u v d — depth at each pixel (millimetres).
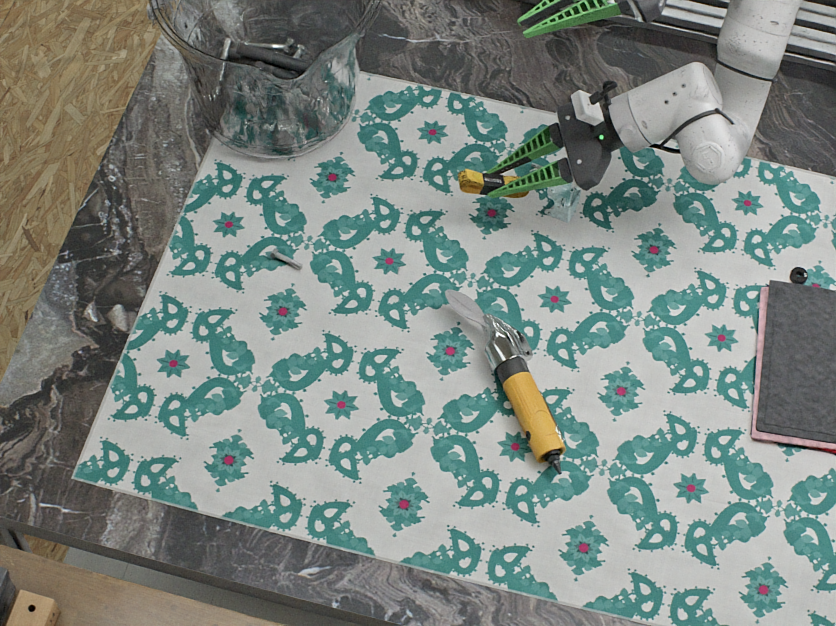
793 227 2280
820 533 2035
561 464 2084
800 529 2038
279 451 2090
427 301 2210
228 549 2019
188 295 2211
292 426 2109
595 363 2162
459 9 2486
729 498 2060
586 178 2102
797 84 2419
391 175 2319
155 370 2150
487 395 2136
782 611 1980
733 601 1987
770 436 2094
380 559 2014
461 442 2099
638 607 1983
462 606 1983
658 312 2205
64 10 3445
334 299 2210
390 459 2086
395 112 2378
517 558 2016
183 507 2047
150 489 2059
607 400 2133
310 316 2196
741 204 2300
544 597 1989
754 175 2327
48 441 2093
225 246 2253
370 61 2429
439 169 2325
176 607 1795
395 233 2267
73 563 2536
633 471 2080
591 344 2177
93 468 2073
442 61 2431
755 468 2083
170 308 2200
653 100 2053
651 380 2150
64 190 3196
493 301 2211
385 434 2104
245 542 2024
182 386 2138
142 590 1805
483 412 2122
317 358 2162
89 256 2243
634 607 1983
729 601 1987
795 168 2335
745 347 2177
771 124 2377
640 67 2430
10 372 2146
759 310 2196
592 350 2173
